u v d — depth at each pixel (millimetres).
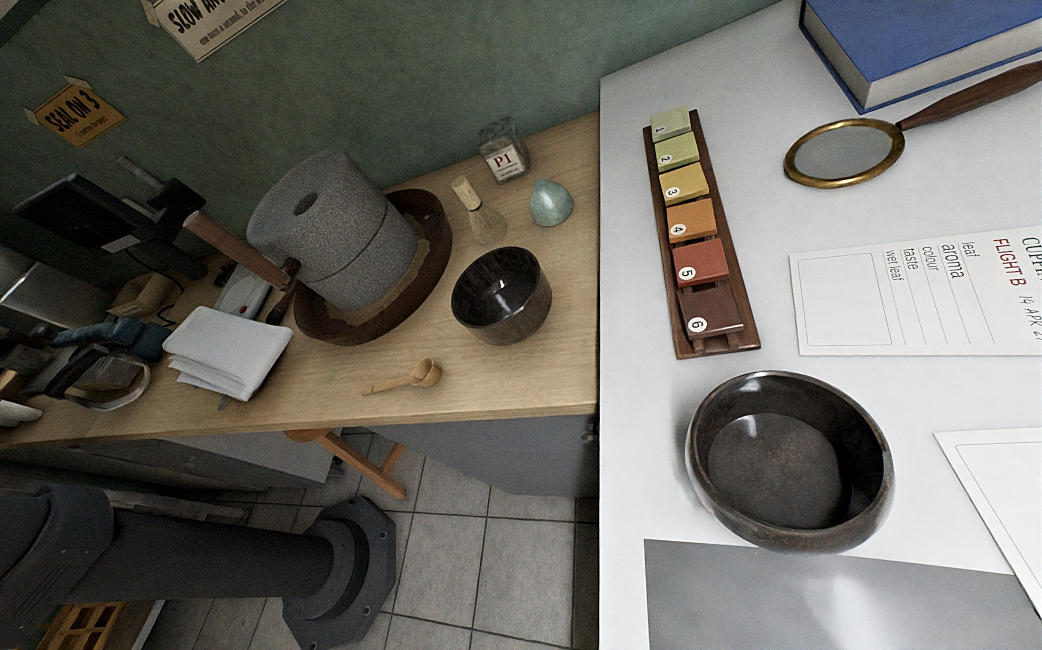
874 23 428
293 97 760
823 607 255
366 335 637
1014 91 358
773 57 518
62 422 1025
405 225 682
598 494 1086
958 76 395
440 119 766
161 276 1177
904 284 323
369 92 736
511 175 708
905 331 307
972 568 240
